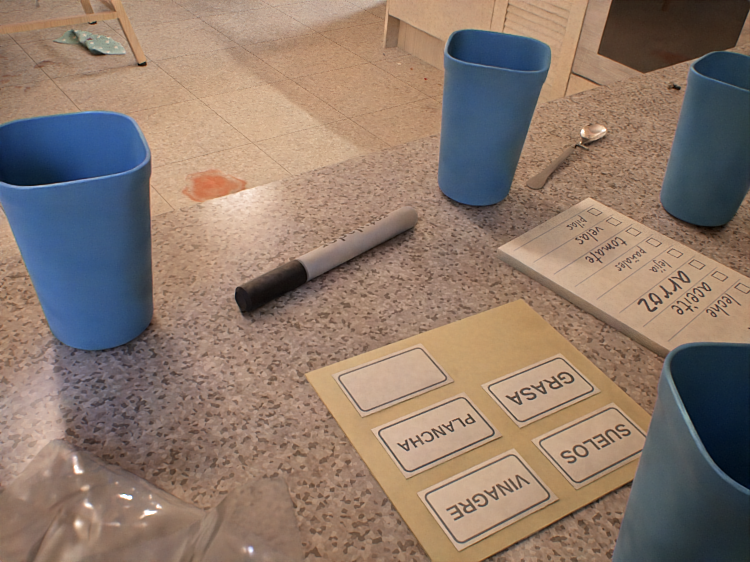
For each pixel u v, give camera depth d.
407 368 0.356
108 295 0.327
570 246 0.445
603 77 2.374
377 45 3.253
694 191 0.472
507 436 0.327
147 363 0.348
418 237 0.452
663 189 0.496
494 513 0.294
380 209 0.474
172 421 0.321
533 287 0.420
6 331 0.357
